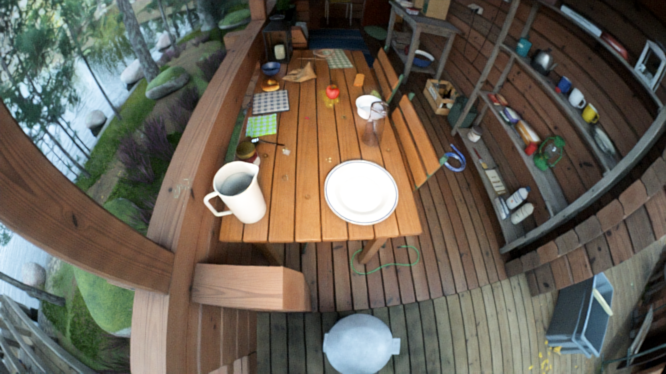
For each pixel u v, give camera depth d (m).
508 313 1.068
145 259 0.344
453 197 1.602
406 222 0.702
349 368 0.689
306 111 0.994
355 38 3.207
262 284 0.529
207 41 4.025
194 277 0.523
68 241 0.170
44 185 0.136
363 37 3.273
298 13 2.720
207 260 0.617
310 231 0.680
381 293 1.212
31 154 0.112
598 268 0.590
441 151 1.855
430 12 1.928
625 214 0.391
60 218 0.161
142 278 0.323
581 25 0.450
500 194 1.455
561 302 0.978
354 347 0.733
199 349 0.460
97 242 0.228
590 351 0.483
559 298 1.031
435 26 1.766
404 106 0.904
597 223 0.564
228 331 0.674
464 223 1.467
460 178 1.695
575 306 0.796
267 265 1.294
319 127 0.935
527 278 1.191
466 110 1.704
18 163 0.091
